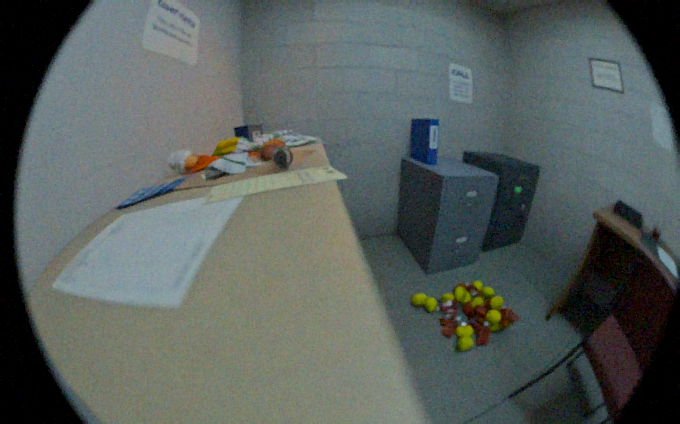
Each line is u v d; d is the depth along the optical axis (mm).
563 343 596
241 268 118
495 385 576
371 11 1045
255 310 89
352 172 1603
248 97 1220
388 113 1440
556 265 1193
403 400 50
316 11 998
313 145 796
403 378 59
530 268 1251
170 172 538
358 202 1721
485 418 445
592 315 626
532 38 861
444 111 1483
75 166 136
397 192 1739
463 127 1564
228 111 1021
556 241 1206
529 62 1047
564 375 424
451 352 807
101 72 129
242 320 82
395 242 1764
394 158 1605
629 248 418
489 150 1698
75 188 144
